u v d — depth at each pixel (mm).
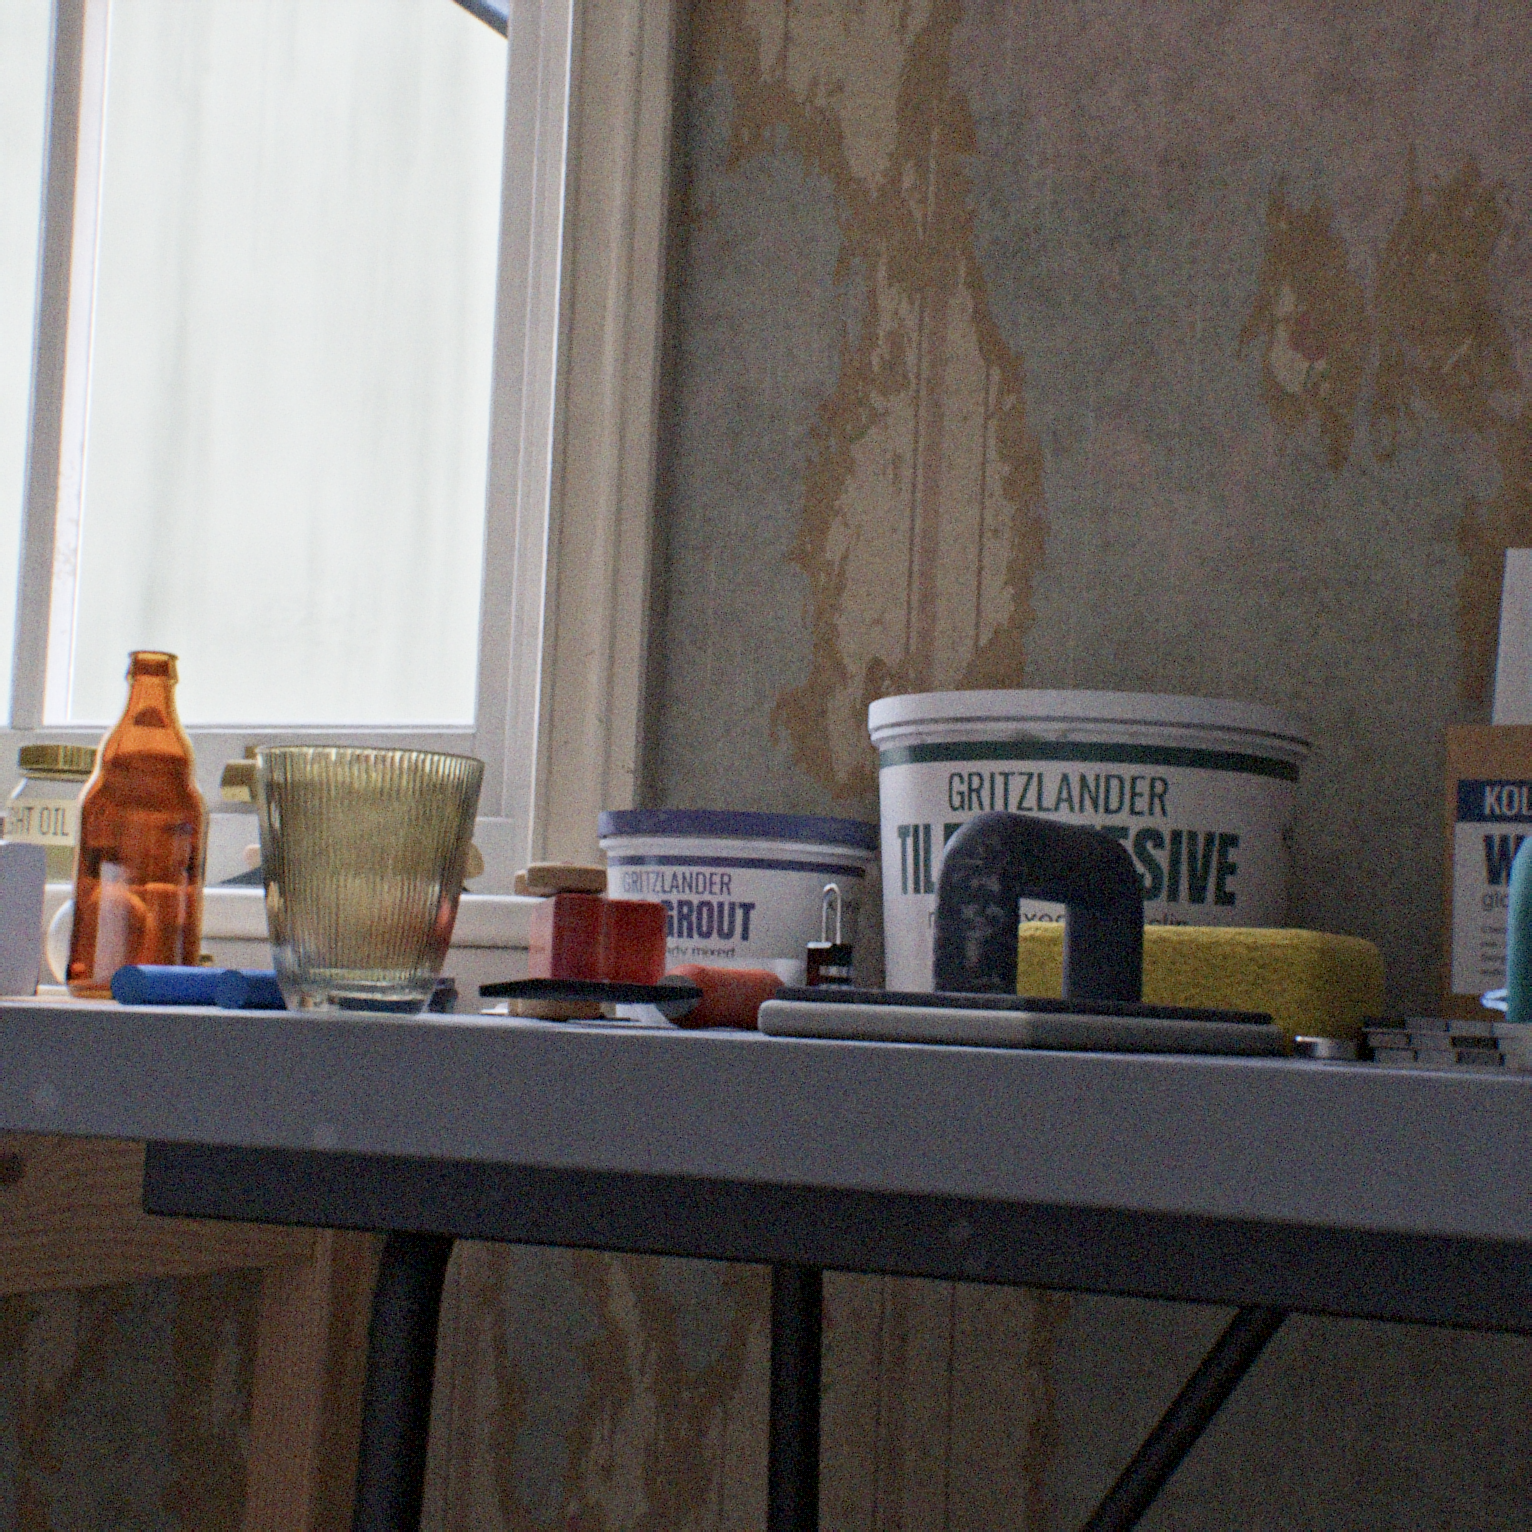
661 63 1683
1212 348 1547
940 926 1002
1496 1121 825
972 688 1585
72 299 2045
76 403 2043
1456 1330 1442
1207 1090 860
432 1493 1674
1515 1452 1425
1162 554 1547
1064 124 1596
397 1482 1083
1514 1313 875
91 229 2058
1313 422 1520
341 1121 985
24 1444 1796
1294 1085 849
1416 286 1505
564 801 1673
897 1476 1556
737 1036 941
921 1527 1548
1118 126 1583
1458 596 1479
